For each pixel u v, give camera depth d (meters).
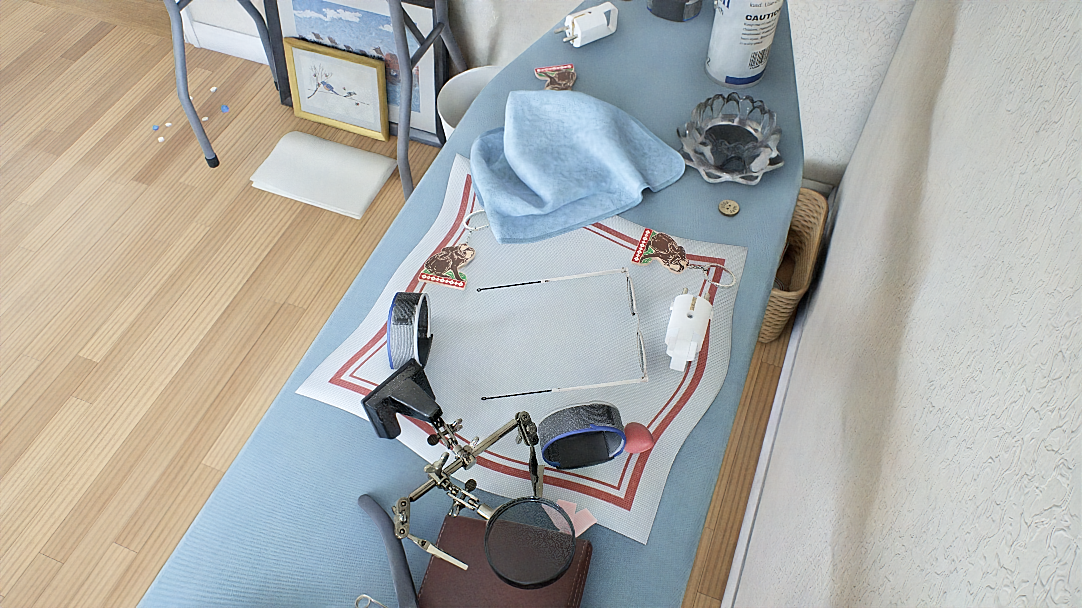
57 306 1.823
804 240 1.812
